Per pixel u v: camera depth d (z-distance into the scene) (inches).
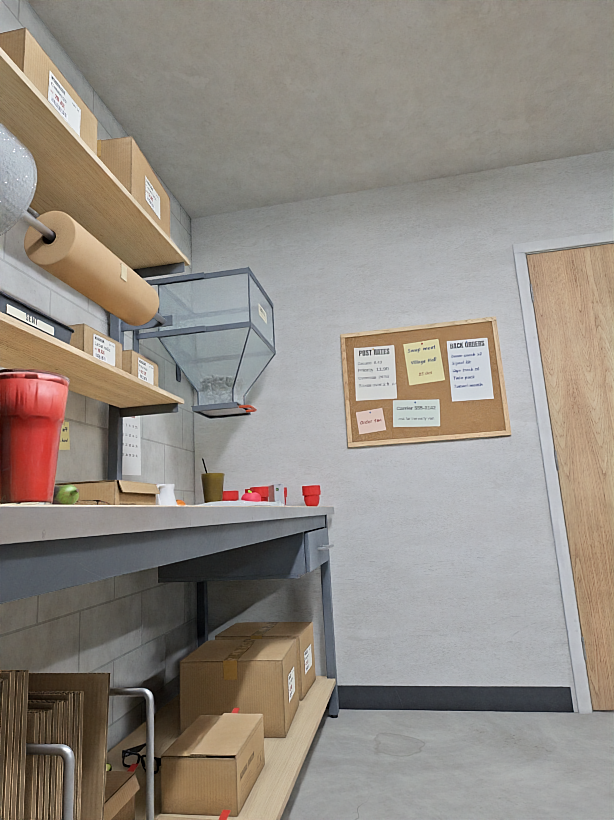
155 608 85.55
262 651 74.10
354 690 93.37
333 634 92.19
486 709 88.85
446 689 90.56
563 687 87.25
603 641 87.58
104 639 70.95
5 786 22.46
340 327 106.16
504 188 104.72
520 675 88.97
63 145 52.77
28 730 25.78
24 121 49.38
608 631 87.70
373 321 105.05
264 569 74.98
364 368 103.25
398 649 93.37
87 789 30.80
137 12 69.24
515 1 70.59
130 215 65.45
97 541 25.58
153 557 30.98
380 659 93.65
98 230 68.40
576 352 96.60
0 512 17.72
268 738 67.74
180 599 94.92
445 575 94.05
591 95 87.84
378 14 71.37
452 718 86.67
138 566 29.19
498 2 70.60
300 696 80.82
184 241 112.25
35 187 59.05
